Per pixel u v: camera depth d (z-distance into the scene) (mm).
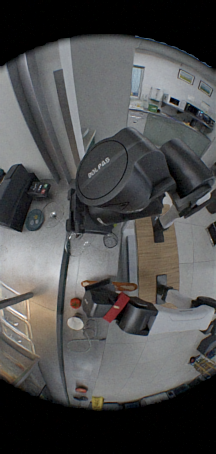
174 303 296
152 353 713
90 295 198
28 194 530
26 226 507
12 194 424
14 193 437
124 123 751
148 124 1668
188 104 833
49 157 447
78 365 246
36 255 469
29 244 487
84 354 301
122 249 1224
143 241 620
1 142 285
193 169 76
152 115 1417
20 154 406
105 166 67
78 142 408
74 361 263
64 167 499
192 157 76
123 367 607
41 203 571
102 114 679
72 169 550
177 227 1452
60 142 375
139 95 1290
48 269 448
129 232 1280
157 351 719
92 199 72
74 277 489
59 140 364
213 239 1312
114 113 658
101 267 509
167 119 1382
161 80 636
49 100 174
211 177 66
